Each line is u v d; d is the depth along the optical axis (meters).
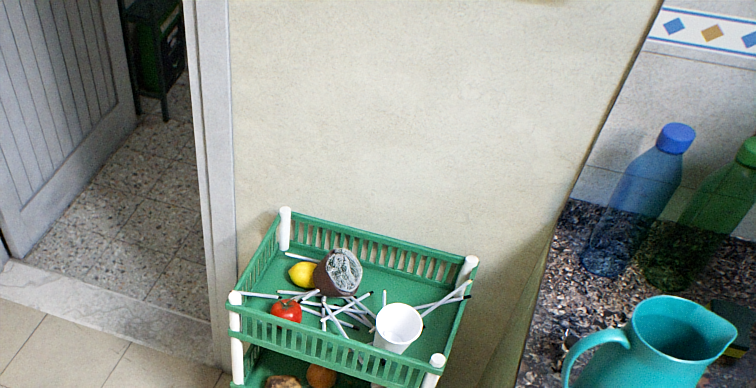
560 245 1.203
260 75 1.274
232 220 1.592
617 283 1.148
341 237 1.463
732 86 0.965
